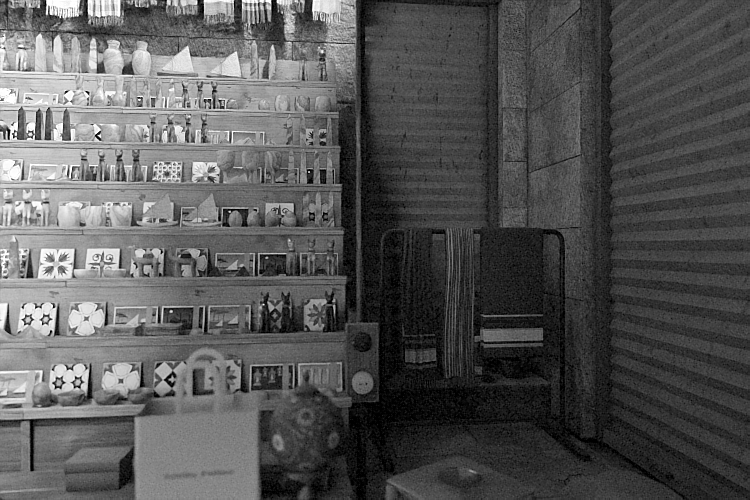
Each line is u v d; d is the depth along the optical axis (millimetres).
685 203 1956
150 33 2837
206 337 1794
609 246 2445
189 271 2026
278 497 1391
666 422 2053
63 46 2785
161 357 1777
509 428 2637
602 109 2438
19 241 1987
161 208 2101
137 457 1135
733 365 1731
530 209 3041
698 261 1878
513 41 3063
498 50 3127
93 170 2270
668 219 2036
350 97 2959
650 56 2165
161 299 1911
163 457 1146
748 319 1670
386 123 3106
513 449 2364
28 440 1611
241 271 1980
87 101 2468
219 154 2226
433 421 2367
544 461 2231
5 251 1971
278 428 1182
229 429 1173
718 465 1799
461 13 3166
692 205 1926
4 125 2272
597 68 2466
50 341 1737
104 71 2684
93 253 2004
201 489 1162
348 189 2959
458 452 2331
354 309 1947
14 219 2031
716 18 1809
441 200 3142
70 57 2665
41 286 1865
